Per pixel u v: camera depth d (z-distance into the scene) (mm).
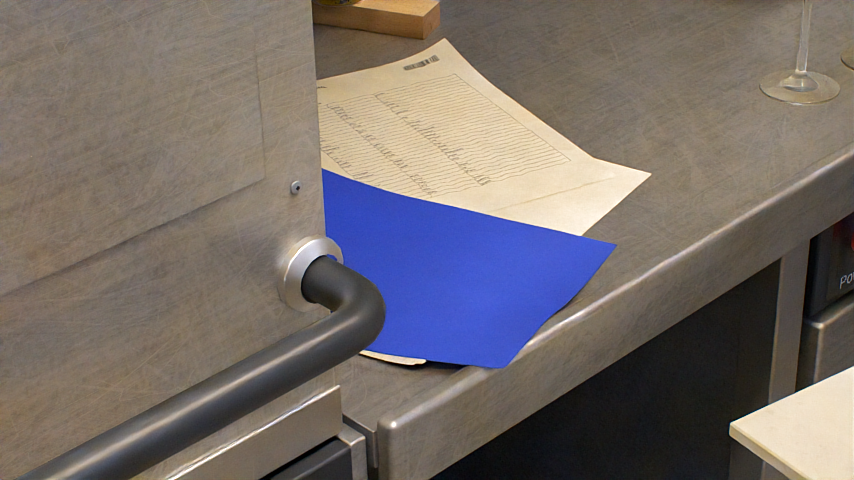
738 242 1322
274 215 996
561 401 1825
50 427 930
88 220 895
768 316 1483
